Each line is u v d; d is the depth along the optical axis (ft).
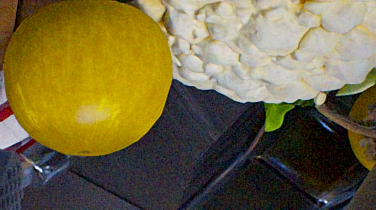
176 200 2.342
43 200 2.503
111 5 1.123
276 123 1.488
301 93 1.285
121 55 1.088
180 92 1.979
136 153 2.286
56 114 1.096
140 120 1.125
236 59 1.224
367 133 1.372
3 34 2.110
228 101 1.900
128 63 1.091
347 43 1.150
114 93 1.087
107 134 1.114
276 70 1.220
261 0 1.101
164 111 2.071
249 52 1.174
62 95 1.084
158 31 1.144
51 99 1.091
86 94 1.081
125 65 1.089
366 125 1.369
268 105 1.502
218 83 1.290
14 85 1.121
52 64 1.084
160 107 1.150
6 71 1.142
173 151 2.175
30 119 1.122
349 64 1.188
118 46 1.089
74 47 1.082
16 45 1.127
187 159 2.164
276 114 1.488
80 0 1.132
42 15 1.123
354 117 1.428
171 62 1.162
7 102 1.964
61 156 1.959
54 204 2.495
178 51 1.246
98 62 1.080
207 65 1.255
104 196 2.515
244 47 1.170
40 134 1.133
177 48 1.242
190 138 2.089
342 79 1.221
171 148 2.170
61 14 1.107
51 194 2.518
